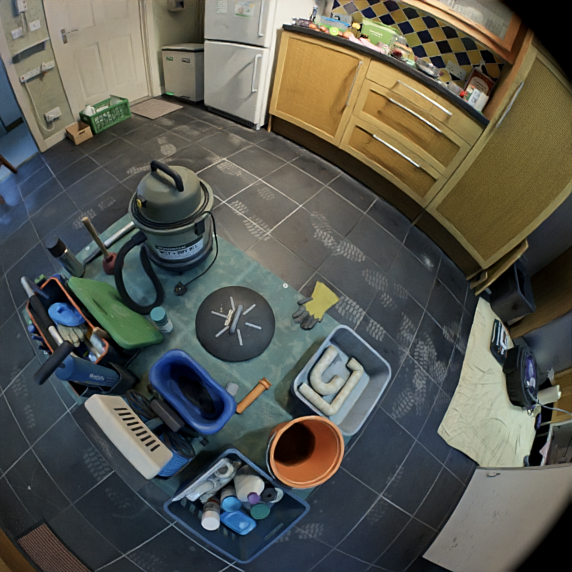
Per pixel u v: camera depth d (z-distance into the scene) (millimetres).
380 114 963
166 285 1016
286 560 529
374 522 590
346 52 784
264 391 853
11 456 599
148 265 1022
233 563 523
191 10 1270
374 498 648
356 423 714
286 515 547
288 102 1314
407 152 1005
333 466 560
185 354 657
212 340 902
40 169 1399
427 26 495
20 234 1107
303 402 796
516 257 735
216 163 1404
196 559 524
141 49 1462
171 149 1466
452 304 1074
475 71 468
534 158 376
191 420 590
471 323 1027
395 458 726
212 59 1270
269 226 1192
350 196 1363
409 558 440
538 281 843
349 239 1199
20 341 843
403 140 972
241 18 861
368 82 855
